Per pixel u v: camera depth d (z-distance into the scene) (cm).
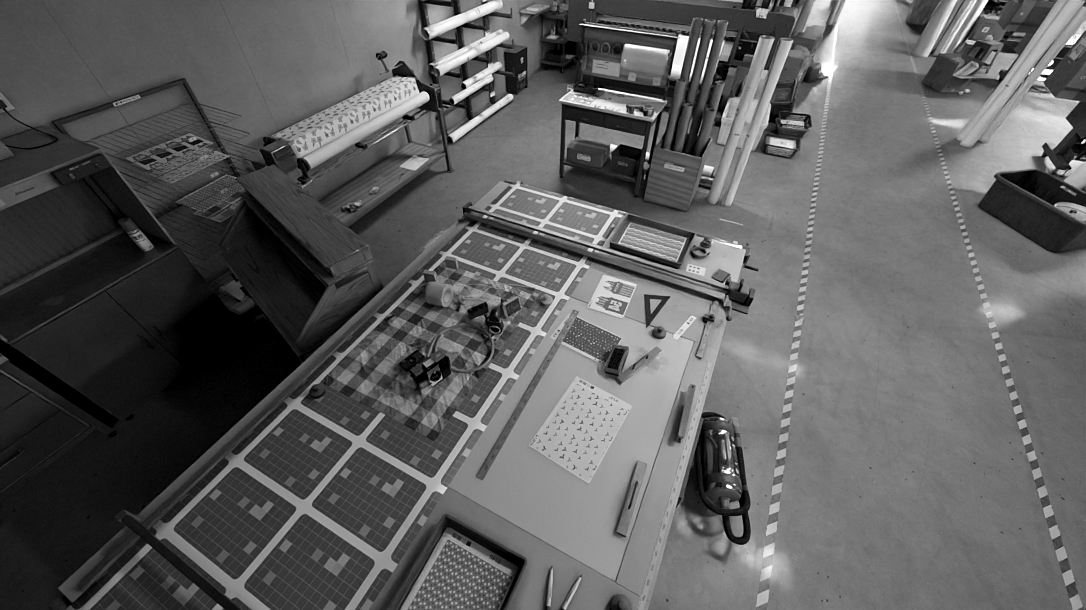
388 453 181.9
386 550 156.4
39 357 233.6
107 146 279.6
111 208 277.3
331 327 252.1
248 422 191.9
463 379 207.5
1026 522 243.5
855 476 261.7
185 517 164.3
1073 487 257.0
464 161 532.4
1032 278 384.1
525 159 535.8
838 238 424.5
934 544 235.8
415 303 242.8
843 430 282.6
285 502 168.1
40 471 264.3
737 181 442.2
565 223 295.7
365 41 425.8
